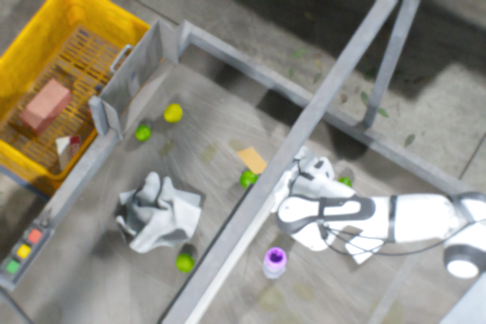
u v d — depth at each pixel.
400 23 2.344
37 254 2.778
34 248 2.734
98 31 3.625
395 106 3.801
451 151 3.744
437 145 3.751
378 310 2.817
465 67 3.862
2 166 3.480
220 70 3.056
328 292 2.833
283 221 2.429
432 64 3.864
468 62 3.870
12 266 2.699
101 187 2.924
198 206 2.911
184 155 2.962
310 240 2.473
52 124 3.751
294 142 1.781
